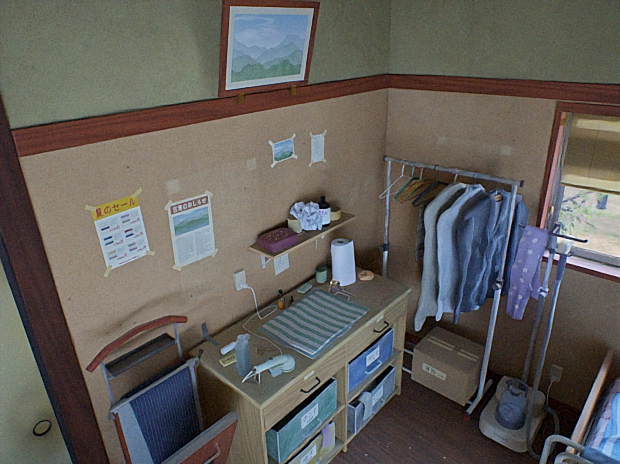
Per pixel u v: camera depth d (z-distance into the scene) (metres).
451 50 2.433
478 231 2.243
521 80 2.221
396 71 2.698
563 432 2.512
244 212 2.135
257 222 2.217
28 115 1.359
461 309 2.444
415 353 2.733
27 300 1.481
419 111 2.679
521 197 2.336
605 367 2.145
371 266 3.152
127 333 1.661
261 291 2.367
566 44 2.058
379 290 2.478
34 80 1.347
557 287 2.205
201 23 1.717
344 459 2.401
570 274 2.374
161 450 1.811
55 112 1.414
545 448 1.437
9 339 1.489
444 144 2.636
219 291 2.142
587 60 2.022
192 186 1.877
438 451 2.428
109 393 1.665
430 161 2.734
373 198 2.968
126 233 1.704
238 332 2.169
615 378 2.379
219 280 2.124
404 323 2.598
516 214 2.346
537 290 2.187
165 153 1.744
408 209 2.956
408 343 3.282
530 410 2.294
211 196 1.961
